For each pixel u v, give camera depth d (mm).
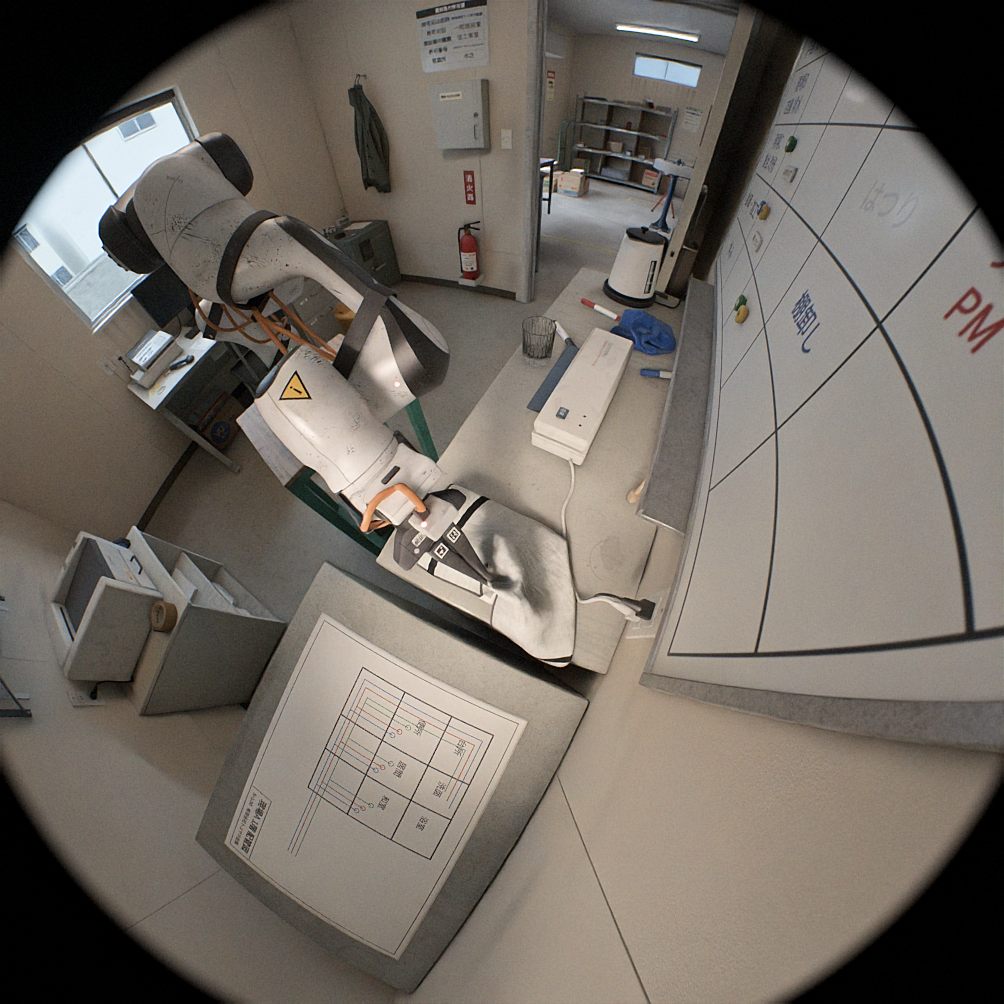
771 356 277
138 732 534
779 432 231
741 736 151
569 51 2292
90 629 486
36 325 510
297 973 218
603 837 212
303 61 742
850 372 143
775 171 307
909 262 81
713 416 432
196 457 1739
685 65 1991
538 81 820
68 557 552
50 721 297
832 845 56
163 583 774
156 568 794
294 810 378
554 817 330
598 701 446
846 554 121
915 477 84
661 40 1715
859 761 70
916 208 64
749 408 309
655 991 58
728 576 244
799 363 215
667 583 415
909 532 83
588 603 517
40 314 507
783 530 188
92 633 492
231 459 1713
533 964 137
